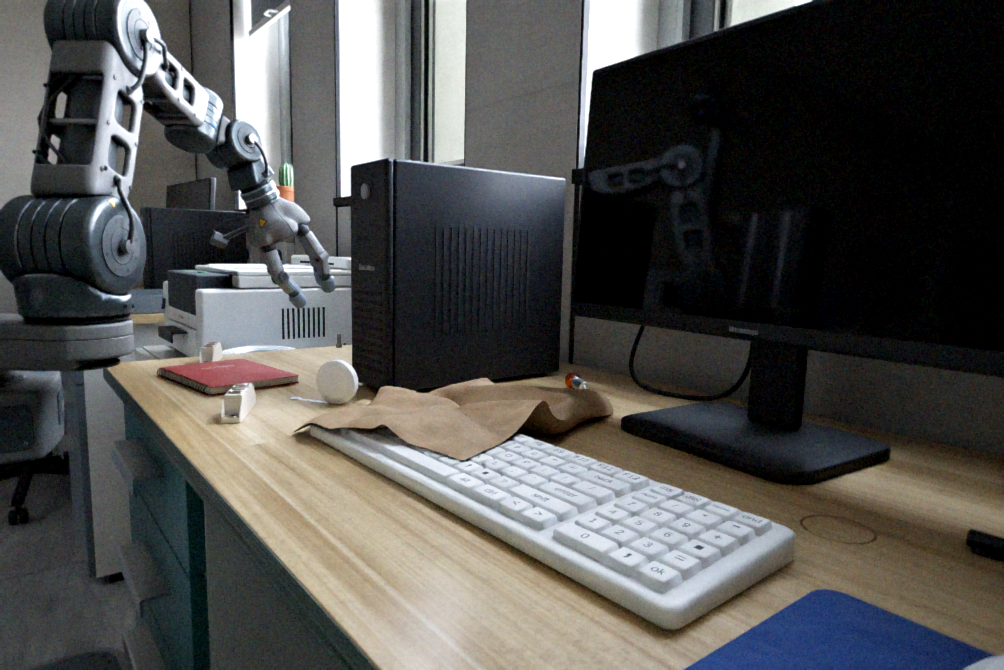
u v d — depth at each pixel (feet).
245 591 2.481
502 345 3.061
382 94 6.258
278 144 8.841
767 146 2.062
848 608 1.146
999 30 1.555
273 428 2.240
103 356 2.387
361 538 1.409
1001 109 1.549
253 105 8.583
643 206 2.497
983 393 2.173
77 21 2.423
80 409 5.525
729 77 2.182
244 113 8.526
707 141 2.253
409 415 1.952
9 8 8.451
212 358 3.342
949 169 1.638
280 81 8.722
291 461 1.902
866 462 1.953
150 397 2.649
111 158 2.491
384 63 6.233
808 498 1.699
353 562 1.301
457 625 1.091
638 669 0.986
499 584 1.228
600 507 1.470
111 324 2.406
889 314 1.752
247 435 2.151
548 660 1.003
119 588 5.768
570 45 3.576
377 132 6.273
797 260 1.973
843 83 1.863
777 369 2.226
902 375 2.365
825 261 1.901
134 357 5.566
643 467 1.916
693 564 1.181
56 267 2.276
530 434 2.235
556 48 3.663
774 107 2.043
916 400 2.334
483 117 4.236
